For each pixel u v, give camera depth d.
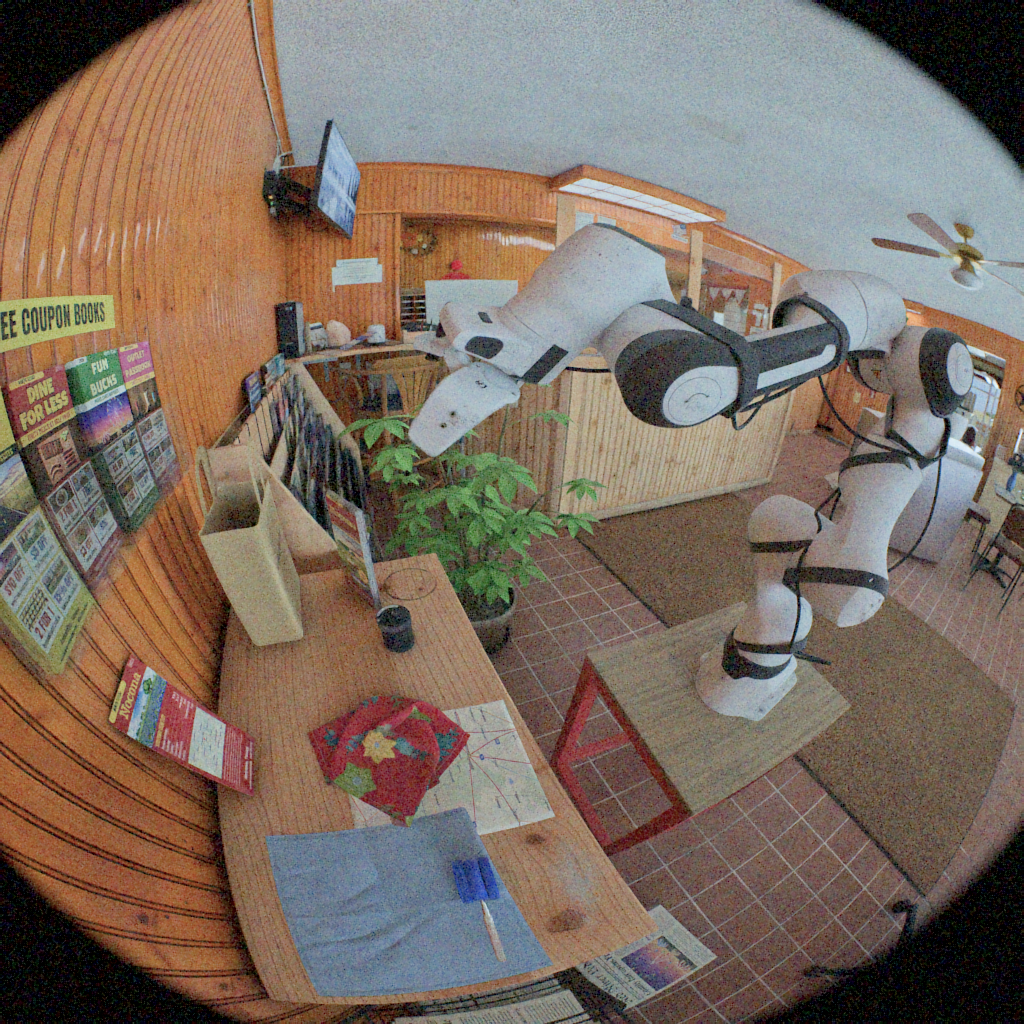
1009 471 1.818
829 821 0.655
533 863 0.296
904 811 0.530
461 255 3.560
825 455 3.931
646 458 2.383
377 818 0.341
